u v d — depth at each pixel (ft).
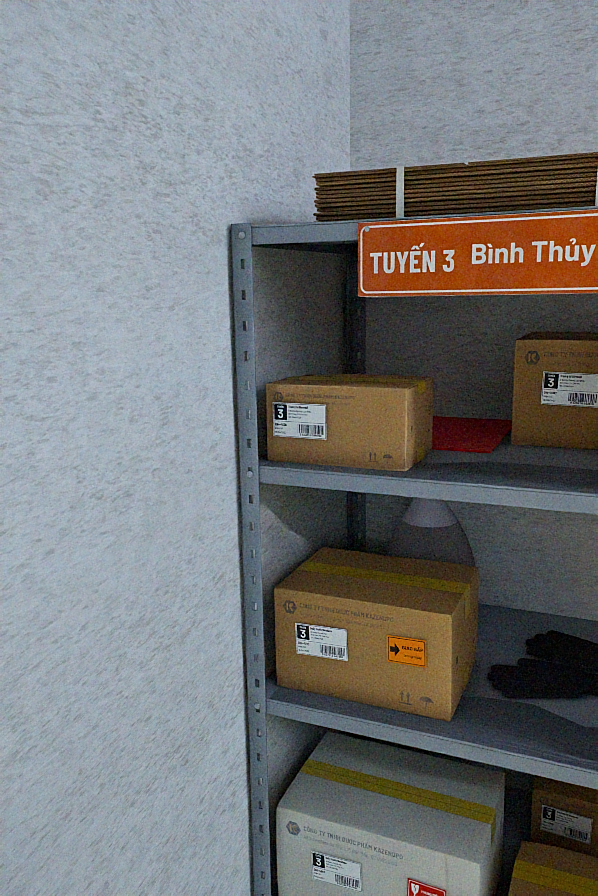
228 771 4.567
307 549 5.491
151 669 3.730
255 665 4.597
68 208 2.986
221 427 4.212
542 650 5.104
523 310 5.488
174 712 3.955
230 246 4.176
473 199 3.864
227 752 4.538
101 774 3.420
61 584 3.087
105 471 3.298
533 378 4.647
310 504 5.489
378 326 5.932
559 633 5.349
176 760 4.006
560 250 3.467
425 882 4.537
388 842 4.593
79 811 3.296
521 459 4.379
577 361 4.529
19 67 2.718
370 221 3.811
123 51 3.239
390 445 4.133
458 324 5.688
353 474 4.115
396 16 5.445
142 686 3.669
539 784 5.466
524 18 5.132
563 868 4.693
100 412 3.242
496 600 5.990
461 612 4.452
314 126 5.119
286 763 5.387
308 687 4.681
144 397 3.527
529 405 4.687
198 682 4.164
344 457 4.259
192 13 3.699
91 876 3.407
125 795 3.602
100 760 3.406
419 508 5.384
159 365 3.622
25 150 2.765
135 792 3.677
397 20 5.447
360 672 4.508
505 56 5.219
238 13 4.101
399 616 4.348
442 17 5.328
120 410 3.367
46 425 2.948
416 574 4.803
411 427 4.156
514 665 4.983
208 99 3.877
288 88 4.718
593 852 5.329
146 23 3.372
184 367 3.825
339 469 4.220
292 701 4.597
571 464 4.239
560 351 4.556
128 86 3.282
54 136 2.894
